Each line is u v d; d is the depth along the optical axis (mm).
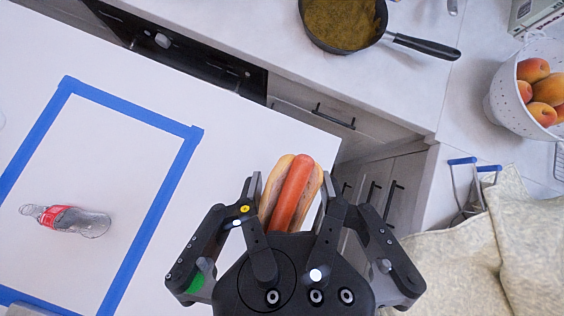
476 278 450
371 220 125
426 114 504
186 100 485
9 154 422
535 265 374
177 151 464
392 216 594
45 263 401
